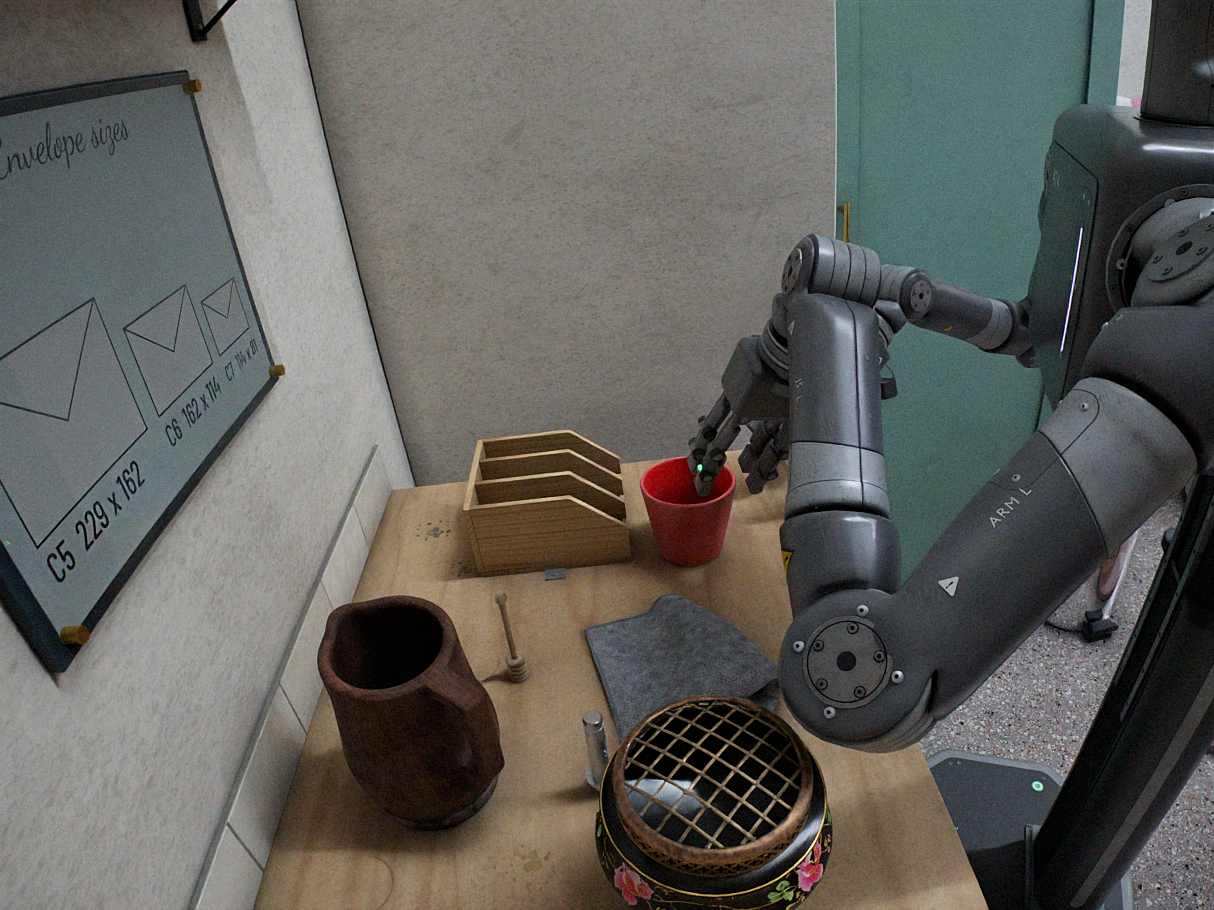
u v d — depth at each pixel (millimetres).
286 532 721
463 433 1175
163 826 450
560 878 538
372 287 1045
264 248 730
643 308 1077
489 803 604
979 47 1168
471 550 922
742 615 768
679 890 399
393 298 1055
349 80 896
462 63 894
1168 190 429
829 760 601
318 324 866
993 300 954
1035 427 1583
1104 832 833
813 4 865
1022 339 965
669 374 1134
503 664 746
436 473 1212
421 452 1190
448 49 884
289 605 706
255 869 543
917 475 1639
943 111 1229
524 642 771
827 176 983
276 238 762
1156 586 749
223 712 556
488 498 876
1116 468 365
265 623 651
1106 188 462
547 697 702
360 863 562
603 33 881
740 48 894
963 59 1180
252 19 717
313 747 672
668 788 519
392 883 544
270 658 651
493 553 854
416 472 1210
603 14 869
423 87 907
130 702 442
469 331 1086
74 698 390
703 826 495
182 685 506
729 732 535
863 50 1176
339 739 679
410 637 600
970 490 1668
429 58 888
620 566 862
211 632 558
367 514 949
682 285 1061
